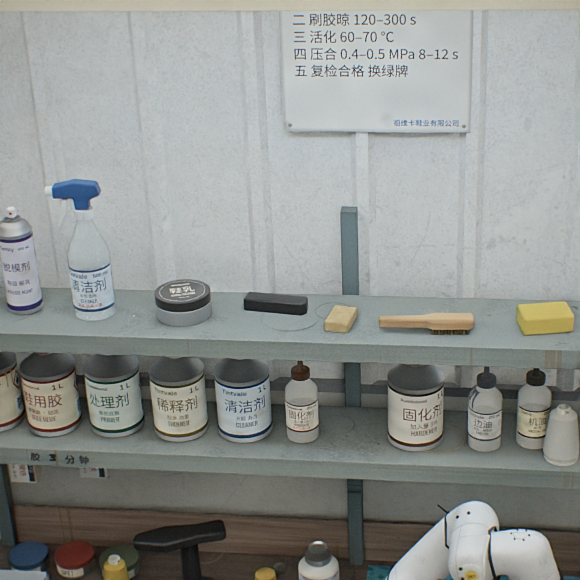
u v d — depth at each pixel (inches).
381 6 67.44
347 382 97.55
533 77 87.58
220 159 93.31
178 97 91.52
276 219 94.96
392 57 87.32
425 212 93.19
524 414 91.15
